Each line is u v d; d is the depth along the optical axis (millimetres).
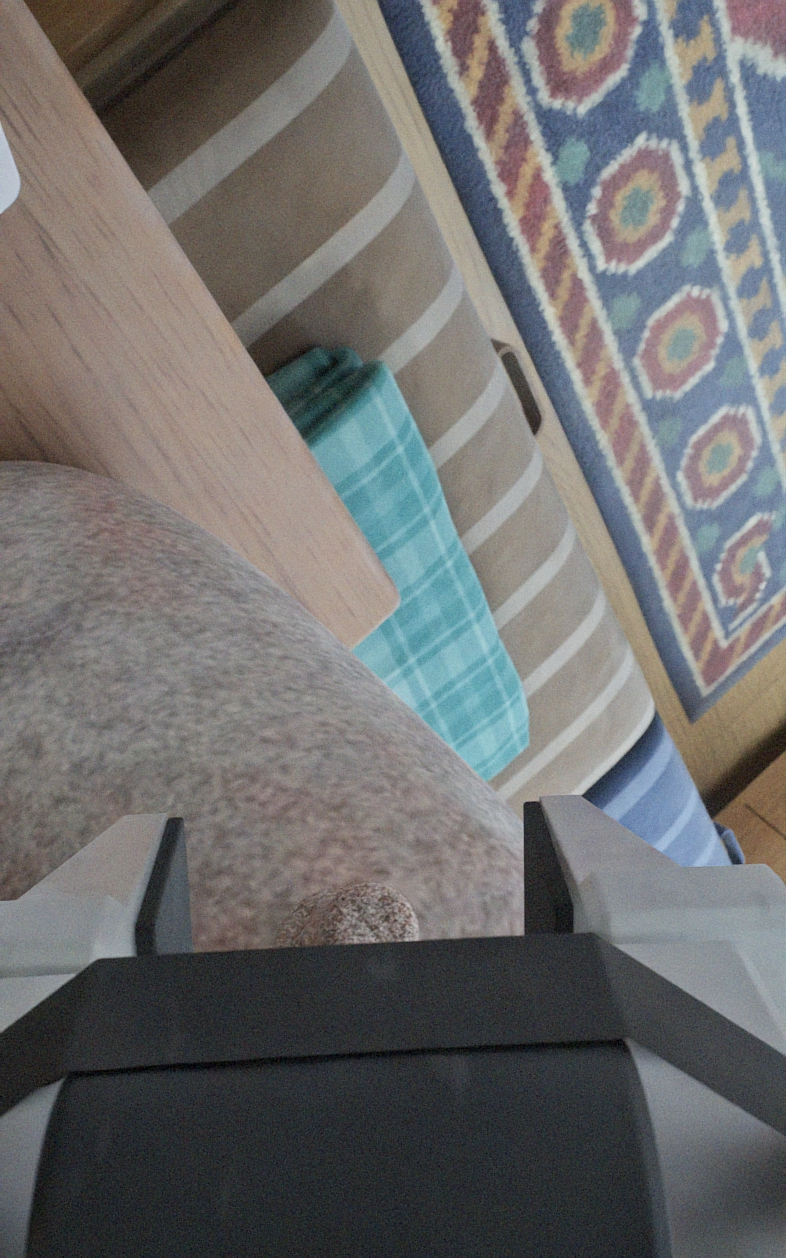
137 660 320
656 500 1914
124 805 291
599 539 1897
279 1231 80
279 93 871
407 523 981
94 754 302
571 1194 81
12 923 137
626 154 1587
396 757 309
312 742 304
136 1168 82
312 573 507
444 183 1476
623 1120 84
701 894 140
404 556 993
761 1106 94
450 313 1021
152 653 322
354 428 921
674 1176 98
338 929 246
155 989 96
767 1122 92
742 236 1752
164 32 907
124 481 444
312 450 909
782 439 2004
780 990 138
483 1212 80
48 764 304
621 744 1418
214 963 99
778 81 1660
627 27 1504
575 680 1310
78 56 906
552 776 1368
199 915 273
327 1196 81
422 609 1029
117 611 333
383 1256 79
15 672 323
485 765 1171
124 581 343
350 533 508
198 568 357
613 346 1724
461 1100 85
